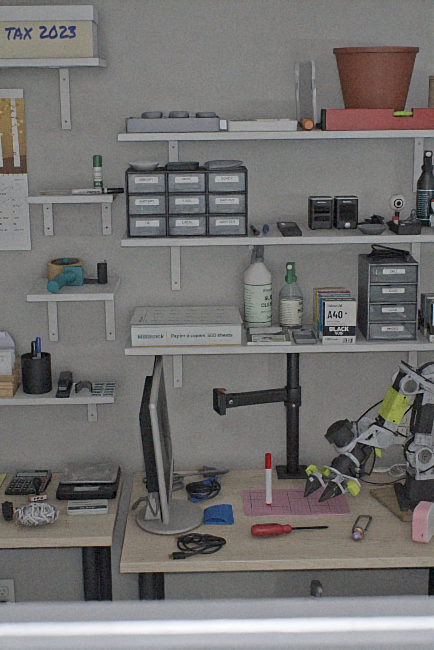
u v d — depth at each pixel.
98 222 2.906
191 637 0.295
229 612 0.301
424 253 2.945
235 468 3.070
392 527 2.639
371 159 2.885
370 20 2.806
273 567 2.470
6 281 2.936
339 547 2.529
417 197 2.833
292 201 2.905
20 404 2.859
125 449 3.050
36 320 2.962
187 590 3.150
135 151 2.867
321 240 2.668
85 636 0.295
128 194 2.654
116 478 2.924
